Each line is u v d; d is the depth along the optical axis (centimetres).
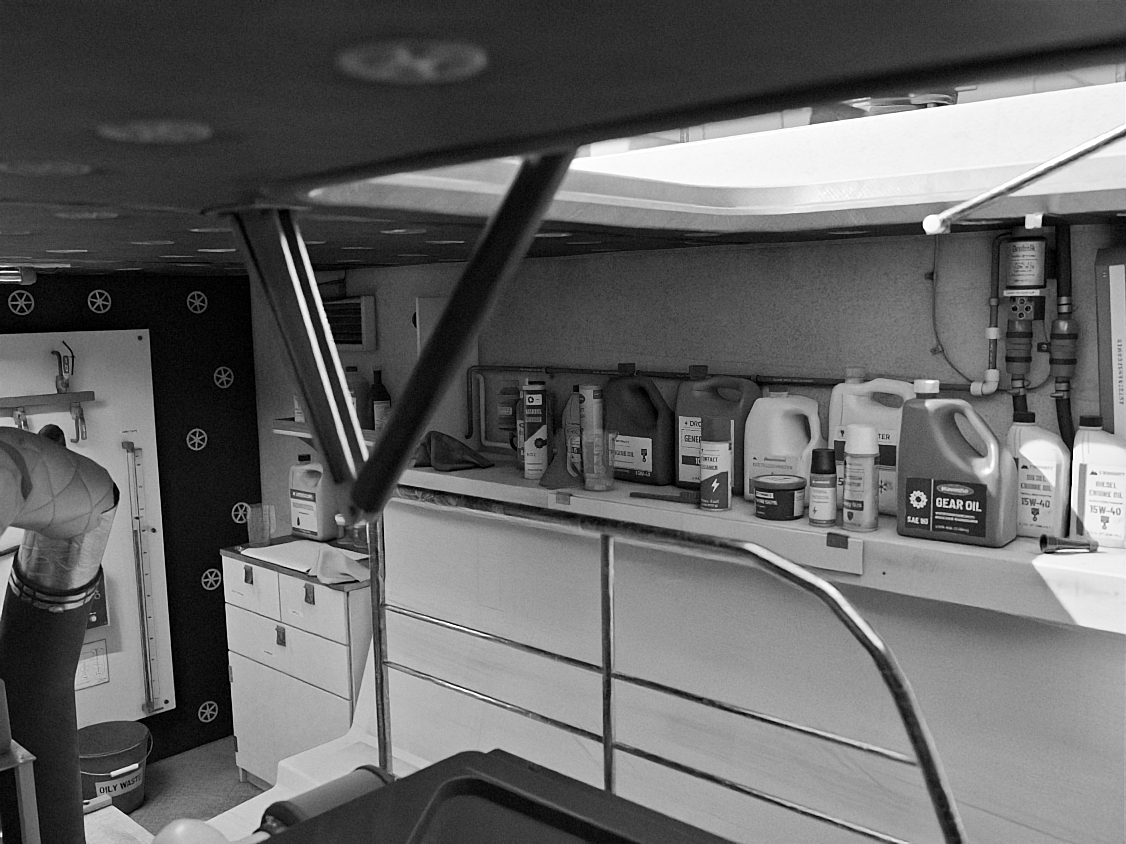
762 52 54.9
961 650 186.0
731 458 213.8
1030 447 182.6
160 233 171.6
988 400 204.6
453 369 105.7
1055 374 189.9
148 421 355.7
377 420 325.9
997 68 56.3
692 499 221.7
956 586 176.2
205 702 384.5
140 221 147.7
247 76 56.5
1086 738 172.5
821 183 181.6
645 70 58.8
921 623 190.8
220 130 76.4
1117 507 173.7
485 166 145.0
